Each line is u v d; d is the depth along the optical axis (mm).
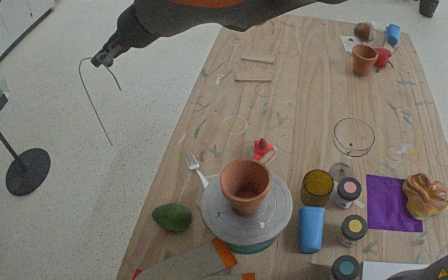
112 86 2377
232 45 1285
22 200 1728
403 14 3014
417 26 2847
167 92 2279
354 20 2877
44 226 1611
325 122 985
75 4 3638
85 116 2180
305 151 917
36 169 1851
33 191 1772
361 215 773
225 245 731
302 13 2967
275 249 735
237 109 1041
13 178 1811
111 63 490
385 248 706
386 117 987
